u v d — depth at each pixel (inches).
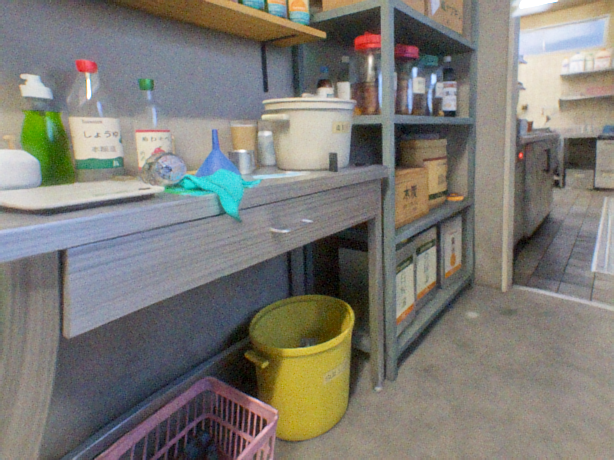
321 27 56.17
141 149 34.23
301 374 41.48
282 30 46.21
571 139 224.67
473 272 81.14
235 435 44.51
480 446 42.36
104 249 21.75
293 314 52.90
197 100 44.61
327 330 53.03
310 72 60.45
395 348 52.36
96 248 21.45
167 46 41.50
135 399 41.30
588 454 42.98
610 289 81.22
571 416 47.06
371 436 43.47
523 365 55.64
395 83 53.55
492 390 50.52
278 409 42.66
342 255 57.25
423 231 65.88
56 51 34.33
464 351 59.07
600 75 213.43
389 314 51.41
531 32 233.27
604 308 72.77
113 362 39.20
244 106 50.13
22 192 25.37
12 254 18.94
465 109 80.61
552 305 73.85
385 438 43.19
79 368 37.26
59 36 34.51
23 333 20.31
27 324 20.34
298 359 41.11
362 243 59.49
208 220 26.98
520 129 98.94
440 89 67.18
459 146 82.24
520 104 238.73
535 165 105.87
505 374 53.66
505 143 76.31
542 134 117.58
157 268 24.20
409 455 41.17
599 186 199.25
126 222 22.27
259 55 51.85
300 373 41.45
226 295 49.36
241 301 51.41
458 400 48.73
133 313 40.10
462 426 44.77
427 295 67.15
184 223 25.52
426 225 59.56
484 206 80.52
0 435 20.75
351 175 40.80
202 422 42.35
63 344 36.12
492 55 76.30
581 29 218.81
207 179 29.64
